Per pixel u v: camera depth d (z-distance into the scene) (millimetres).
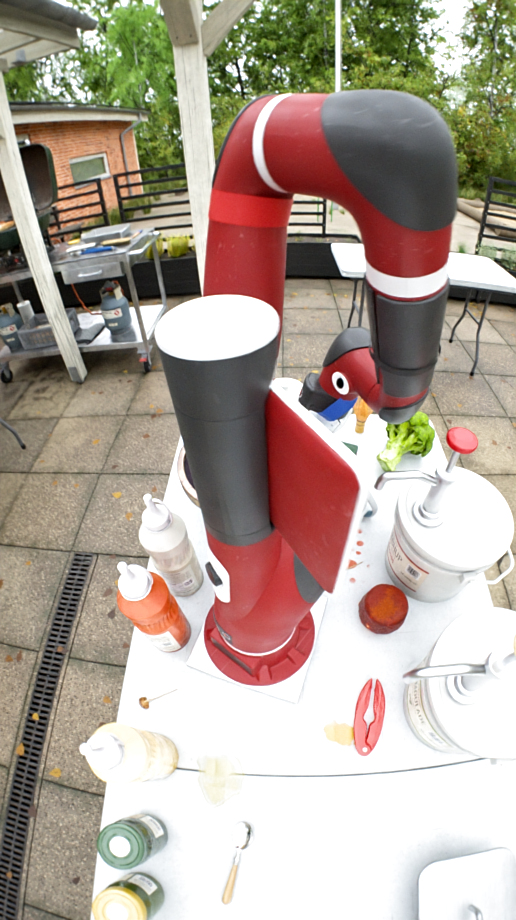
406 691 578
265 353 230
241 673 619
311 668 644
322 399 705
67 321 2311
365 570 778
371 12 8537
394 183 235
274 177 303
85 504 1863
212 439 265
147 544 614
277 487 308
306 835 442
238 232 360
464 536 603
